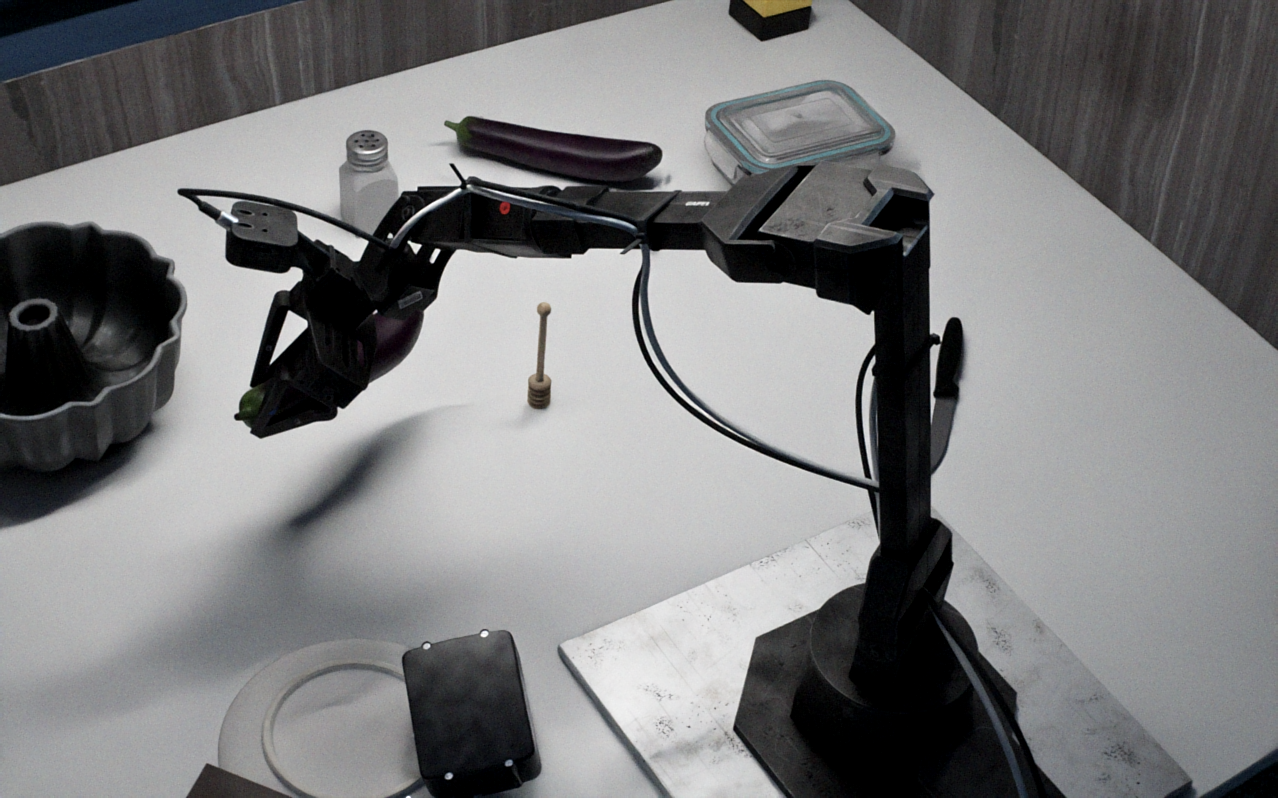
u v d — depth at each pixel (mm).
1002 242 1802
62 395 1502
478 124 1821
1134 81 1766
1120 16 1752
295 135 1857
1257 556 1501
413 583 1420
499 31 1998
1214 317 1738
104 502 1459
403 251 1241
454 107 1912
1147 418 1622
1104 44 1786
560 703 1343
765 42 2051
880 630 1209
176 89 1813
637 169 1795
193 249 1709
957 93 2001
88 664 1335
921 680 1264
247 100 1870
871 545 1471
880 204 1075
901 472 1159
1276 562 1497
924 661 1278
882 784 1284
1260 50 1606
